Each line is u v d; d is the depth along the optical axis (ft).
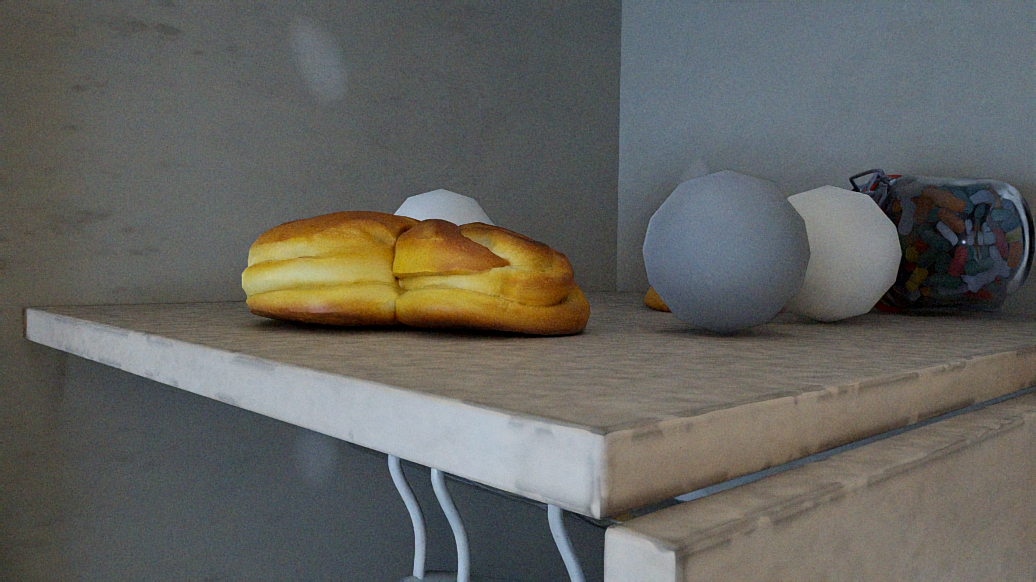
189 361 1.004
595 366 0.860
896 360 0.951
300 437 1.939
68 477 1.605
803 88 2.211
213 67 1.769
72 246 1.596
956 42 1.936
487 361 0.885
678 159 2.497
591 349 1.013
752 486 0.641
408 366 0.835
